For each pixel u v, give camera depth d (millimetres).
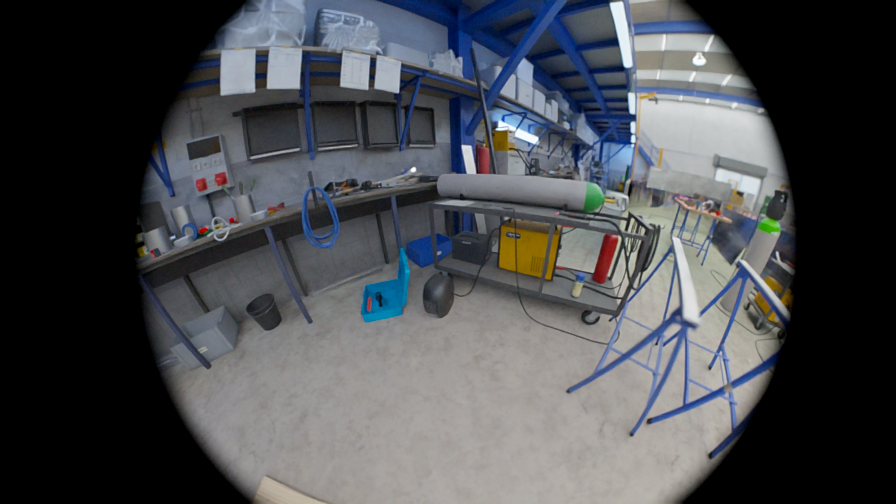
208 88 514
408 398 892
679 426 497
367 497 417
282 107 1055
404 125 1959
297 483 378
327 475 457
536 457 592
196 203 766
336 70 1051
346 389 891
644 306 1403
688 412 534
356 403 824
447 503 436
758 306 815
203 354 700
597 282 1473
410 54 1192
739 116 3902
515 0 1162
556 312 1490
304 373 927
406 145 2070
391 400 871
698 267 1883
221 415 480
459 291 1816
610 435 602
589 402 791
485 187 1544
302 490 360
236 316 1173
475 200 1705
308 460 489
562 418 744
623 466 451
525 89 2376
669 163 8099
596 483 426
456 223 3020
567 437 650
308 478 416
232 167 930
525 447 643
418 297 1737
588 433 643
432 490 482
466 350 1209
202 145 656
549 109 3008
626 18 1085
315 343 1167
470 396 913
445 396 913
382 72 1101
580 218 1144
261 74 702
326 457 529
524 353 1160
